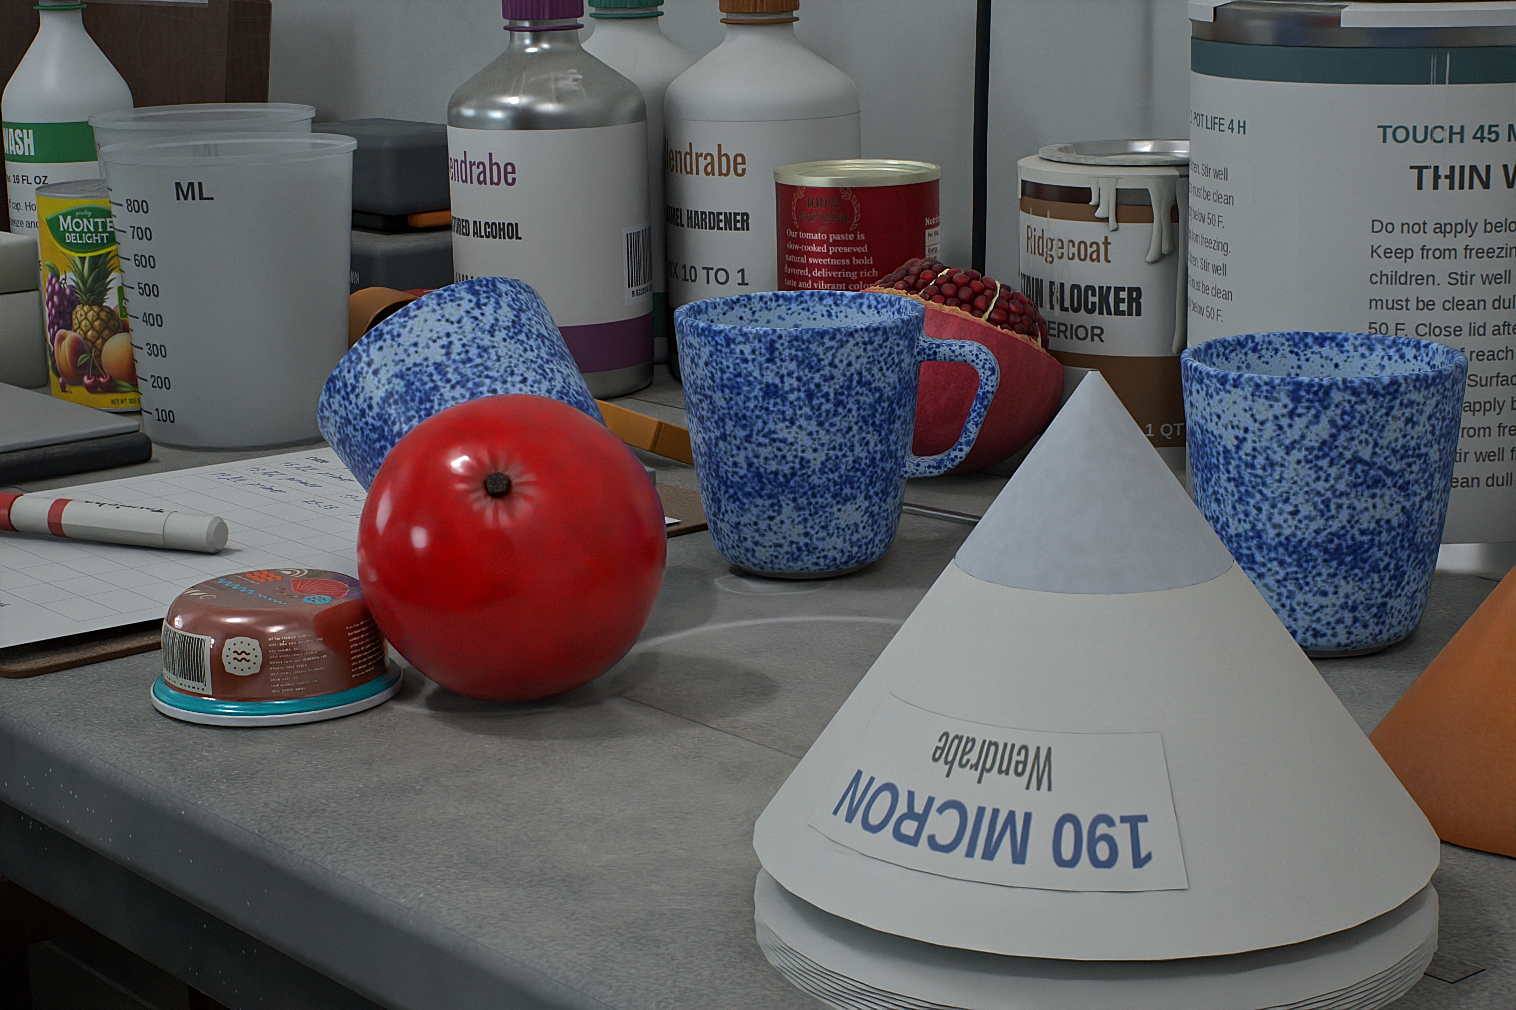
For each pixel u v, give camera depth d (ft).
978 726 2.004
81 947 7.948
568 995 2.091
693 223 4.352
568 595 2.631
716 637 3.002
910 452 3.229
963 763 1.997
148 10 6.168
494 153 4.240
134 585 3.170
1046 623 2.016
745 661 2.909
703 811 2.450
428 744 2.656
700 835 2.390
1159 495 2.059
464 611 2.623
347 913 2.321
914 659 2.080
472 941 2.188
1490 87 3.055
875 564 3.298
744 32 4.349
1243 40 3.181
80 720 2.758
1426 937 2.062
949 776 1.998
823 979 2.032
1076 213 3.693
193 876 2.530
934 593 2.115
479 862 2.337
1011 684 2.006
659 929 2.180
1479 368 3.124
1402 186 3.091
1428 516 2.810
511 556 2.612
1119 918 1.923
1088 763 1.967
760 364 3.096
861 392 3.116
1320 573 2.793
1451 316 3.112
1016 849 1.953
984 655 2.028
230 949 2.555
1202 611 2.028
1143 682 1.991
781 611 3.100
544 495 2.627
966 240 4.703
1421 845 2.072
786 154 4.287
